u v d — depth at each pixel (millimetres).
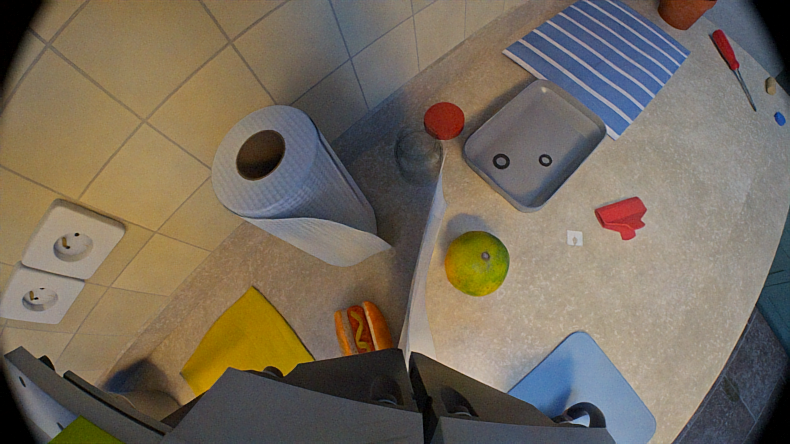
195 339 416
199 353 402
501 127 433
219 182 216
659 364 312
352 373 77
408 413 56
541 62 460
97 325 299
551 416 317
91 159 189
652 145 400
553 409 319
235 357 395
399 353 112
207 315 424
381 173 450
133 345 370
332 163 247
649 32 452
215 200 330
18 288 174
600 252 369
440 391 77
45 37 108
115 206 233
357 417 52
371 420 52
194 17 180
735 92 401
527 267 379
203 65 213
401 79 408
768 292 834
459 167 435
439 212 316
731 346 294
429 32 371
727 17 747
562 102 418
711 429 873
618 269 358
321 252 319
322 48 285
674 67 421
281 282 423
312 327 397
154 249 305
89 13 122
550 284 368
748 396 864
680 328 320
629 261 359
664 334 322
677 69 433
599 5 489
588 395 317
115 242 246
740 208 345
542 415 67
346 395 61
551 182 402
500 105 457
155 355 417
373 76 367
